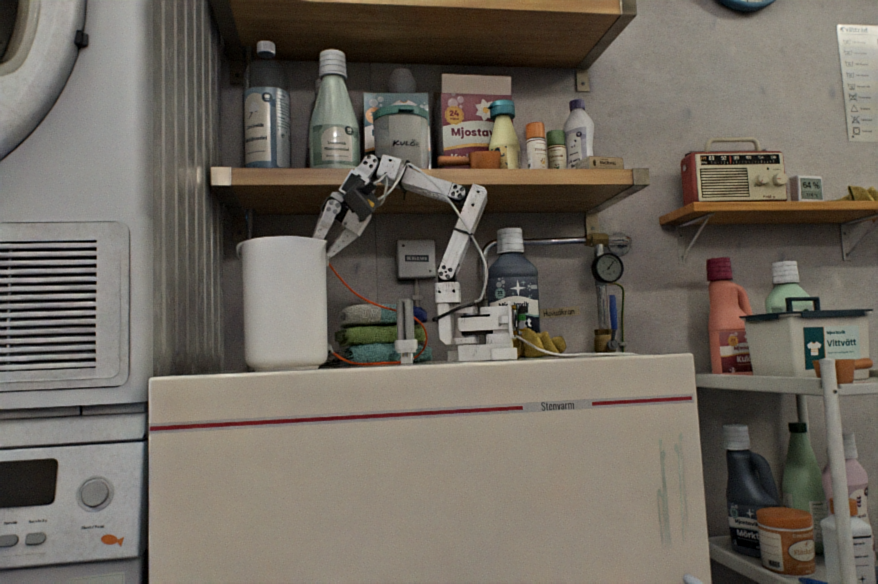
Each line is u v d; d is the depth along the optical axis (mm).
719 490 1479
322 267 867
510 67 1505
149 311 740
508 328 929
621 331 1481
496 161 1247
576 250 1485
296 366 831
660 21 1577
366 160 969
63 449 691
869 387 1048
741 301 1410
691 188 1450
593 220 1494
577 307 1470
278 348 819
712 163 1444
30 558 658
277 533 678
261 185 1149
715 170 1442
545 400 736
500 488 718
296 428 692
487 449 721
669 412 757
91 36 737
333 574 683
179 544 663
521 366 736
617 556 731
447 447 714
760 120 1591
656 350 1490
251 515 676
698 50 1585
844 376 1091
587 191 1295
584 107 1437
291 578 676
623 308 1466
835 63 1641
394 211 1400
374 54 1414
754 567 1233
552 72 1520
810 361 1195
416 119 1227
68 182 718
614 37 1378
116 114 733
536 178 1225
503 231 1273
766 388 1185
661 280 1509
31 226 706
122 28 744
